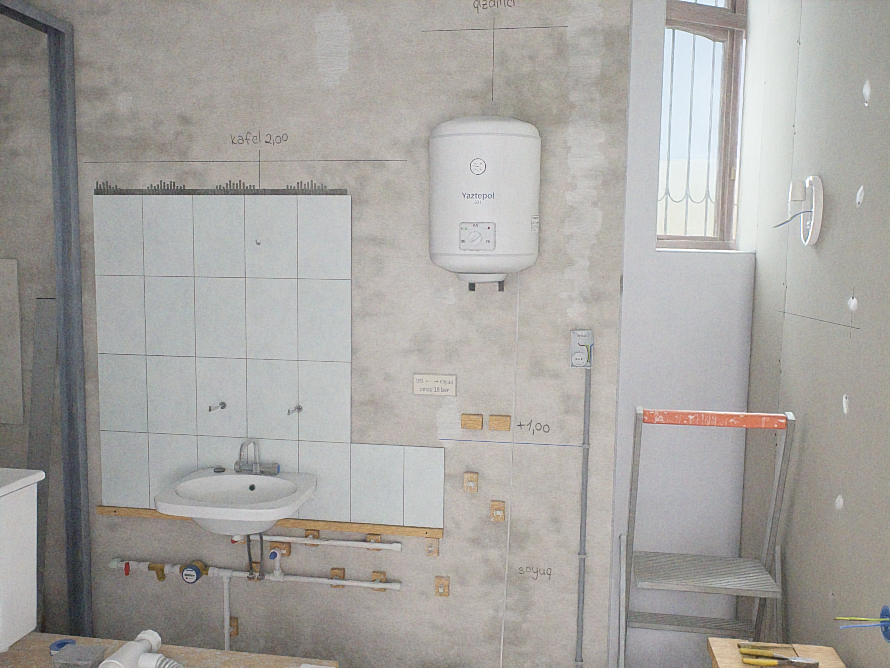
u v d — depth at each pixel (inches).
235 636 118.23
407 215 108.80
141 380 117.09
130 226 114.94
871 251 69.56
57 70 114.72
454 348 109.61
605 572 109.38
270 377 113.84
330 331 111.73
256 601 118.18
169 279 114.80
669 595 113.62
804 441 87.30
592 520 108.95
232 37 110.20
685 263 108.81
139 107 113.37
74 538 121.91
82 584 120.37
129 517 120.13
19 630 66.26
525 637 112.13
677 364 110.03
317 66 108.72
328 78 108.64
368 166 108.98
